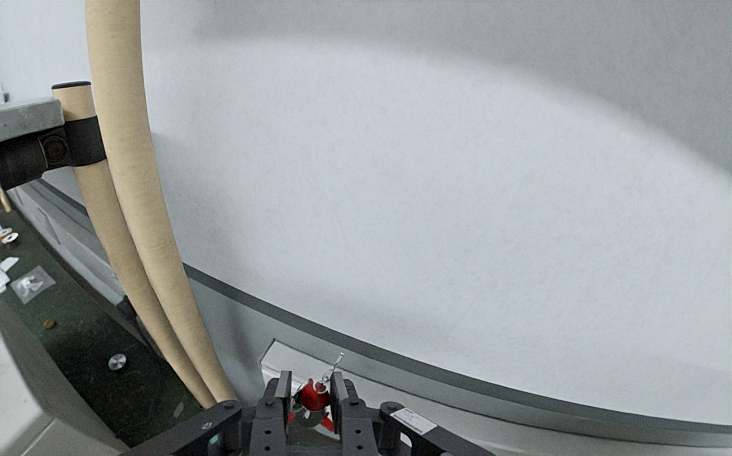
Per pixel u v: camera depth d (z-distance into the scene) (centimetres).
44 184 39.2
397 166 13.2
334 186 15.2
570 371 15.9
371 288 18.4
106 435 23.3
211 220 20.9
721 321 8.8
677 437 14.8
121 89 9.0
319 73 12.0
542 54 8.2
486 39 8.8
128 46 8.3
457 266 15.0
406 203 14.1
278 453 6.3
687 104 6.1
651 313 11.2
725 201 6.6
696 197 7.5
